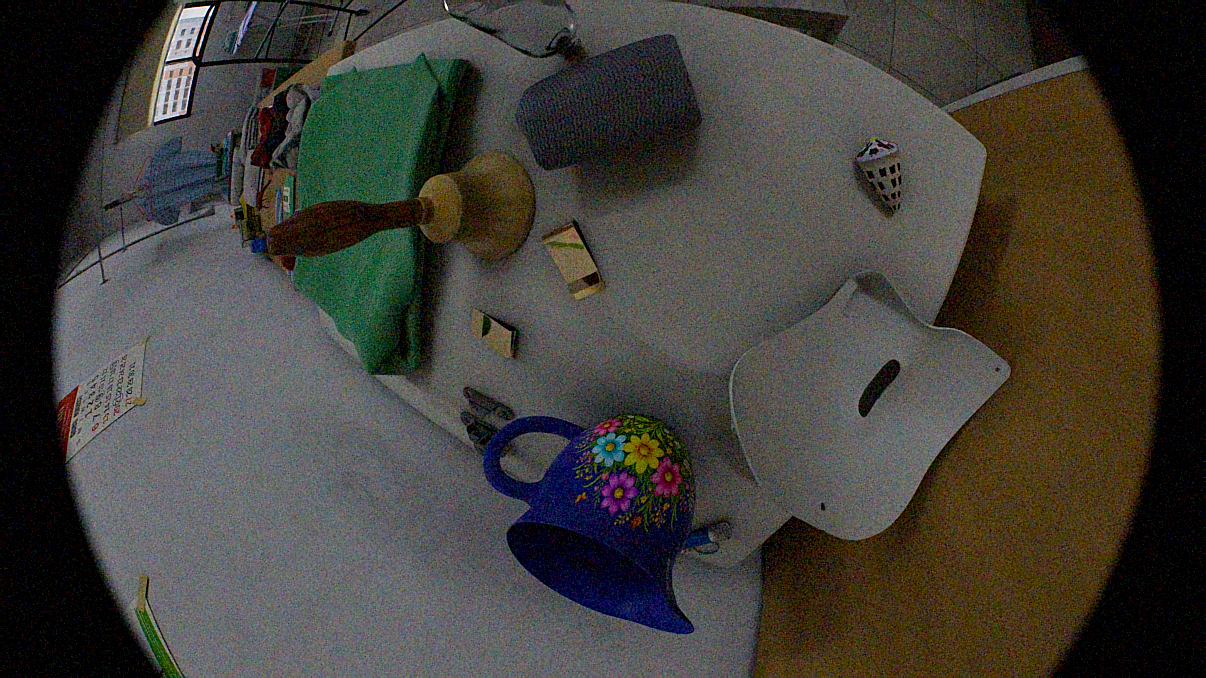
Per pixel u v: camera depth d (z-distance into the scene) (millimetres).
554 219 203
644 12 127
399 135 203
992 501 68
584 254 200
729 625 229
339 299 304
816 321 150
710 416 216
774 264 165
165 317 225
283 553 150
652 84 107
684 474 174
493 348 266
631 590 161
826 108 118
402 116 197
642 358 219
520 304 238
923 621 68
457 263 246
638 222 185
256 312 399
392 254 233
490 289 243
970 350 104
